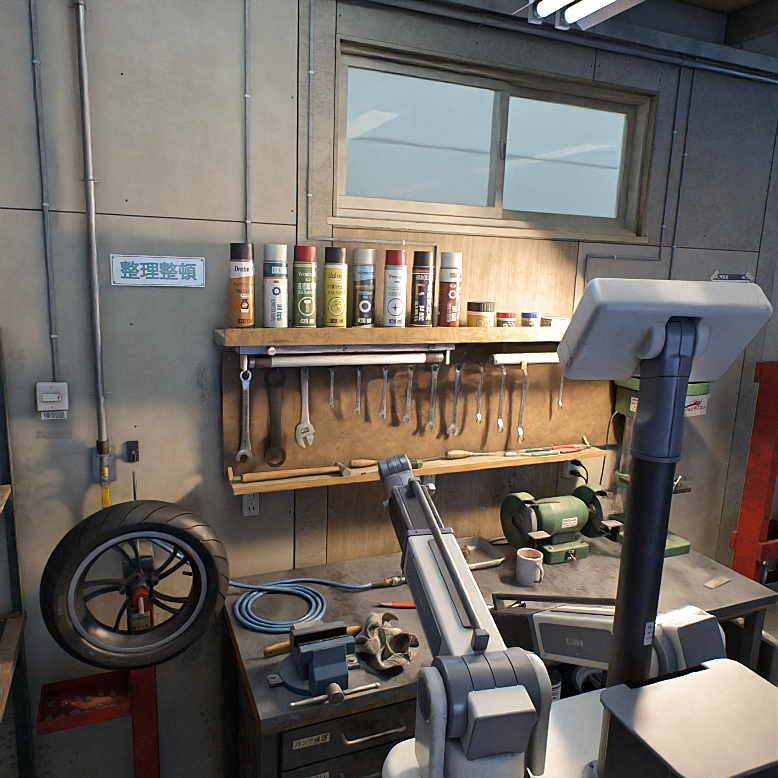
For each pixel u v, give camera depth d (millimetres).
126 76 1590
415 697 1502
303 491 1986
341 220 1868
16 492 1674
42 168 1552
